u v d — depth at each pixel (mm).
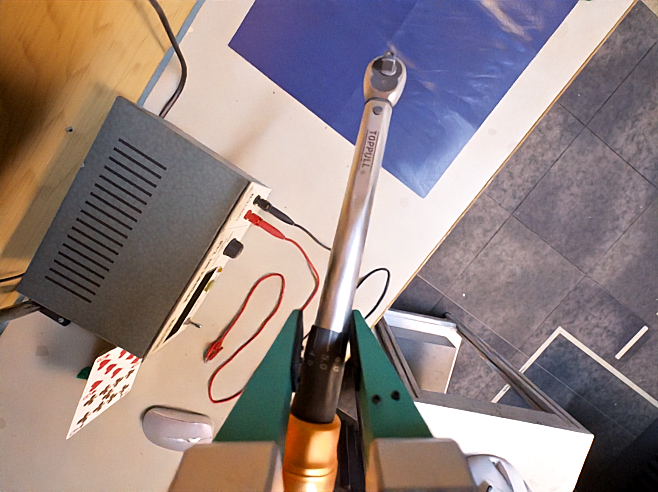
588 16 339
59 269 281
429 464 61
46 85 252
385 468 60
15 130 254
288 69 342
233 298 387
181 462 61
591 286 1269
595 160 1183
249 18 333
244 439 67
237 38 336
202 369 403
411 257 382
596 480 1422
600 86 1138
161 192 271
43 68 242
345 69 343
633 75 1134
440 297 1267
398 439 66
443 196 370
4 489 428
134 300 288
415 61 343
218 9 332
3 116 240
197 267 285
